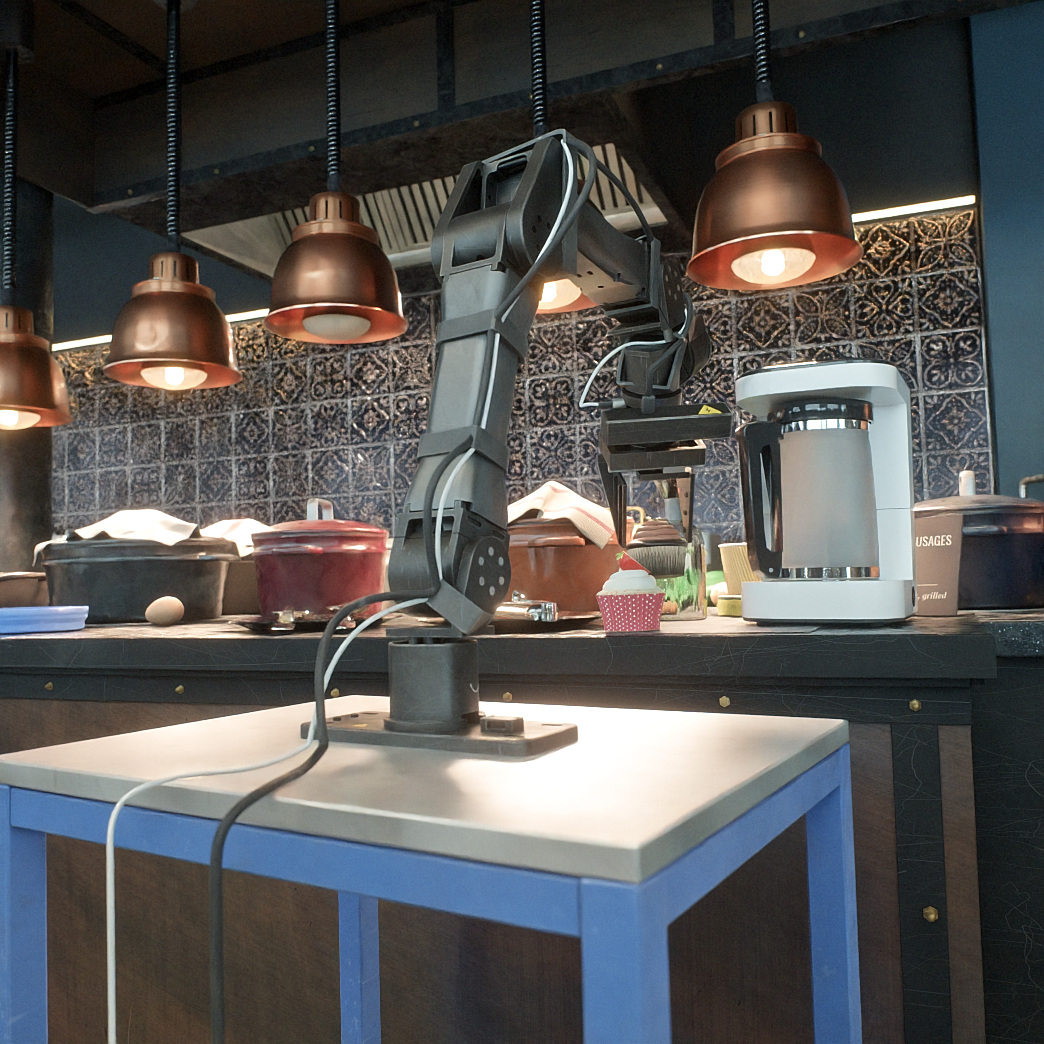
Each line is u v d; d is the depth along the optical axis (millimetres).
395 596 611
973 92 3250
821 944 661
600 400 3755
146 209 3113
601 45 2067
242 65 2435
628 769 528
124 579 1599
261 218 3700
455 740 598
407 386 4091
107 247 4781
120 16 2257
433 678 625
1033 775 961
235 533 1997
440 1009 981
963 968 799
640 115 2881
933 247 3313
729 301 3578
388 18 2273
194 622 1600
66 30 2305
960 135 3291
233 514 4409
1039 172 3111
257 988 1068
